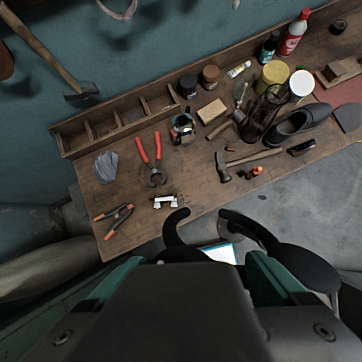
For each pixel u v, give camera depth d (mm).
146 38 432
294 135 554
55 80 429
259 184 526
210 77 550
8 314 686
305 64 611
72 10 327
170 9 397
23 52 352
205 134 577
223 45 555
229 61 612
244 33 548
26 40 296
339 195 1089
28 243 882
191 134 508
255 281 88
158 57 494
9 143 541
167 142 580
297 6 542
